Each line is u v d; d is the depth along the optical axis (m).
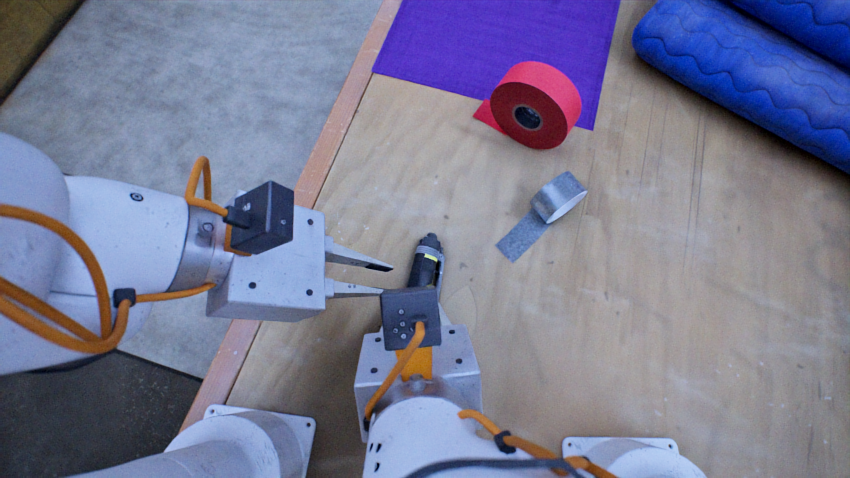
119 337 0.227
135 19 1.904
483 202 0.561
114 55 1.834
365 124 0.602
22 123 1.715
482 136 0.596
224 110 1.738
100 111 1.736
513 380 0.485
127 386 1.364
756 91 0.548
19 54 1.762
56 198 0.211
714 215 0.555
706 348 0.497
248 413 0.431
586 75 0.631
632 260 0.534
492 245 0.541
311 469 0.454
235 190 1.614
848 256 0.536
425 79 0.628
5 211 0.168
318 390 0.481
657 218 0.554
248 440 0.394
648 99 0.618
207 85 1.781
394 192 0.566
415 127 0.601
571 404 0.476
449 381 0.319
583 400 0.478
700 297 0.518
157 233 0.284
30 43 1.790
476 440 0.255
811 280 0.525
